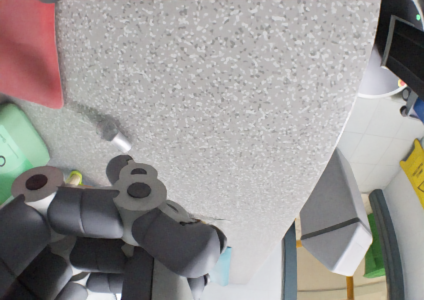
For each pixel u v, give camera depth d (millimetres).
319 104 143
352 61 110
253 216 299
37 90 161
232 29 115
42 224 50
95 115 194
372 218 1741
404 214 1105
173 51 133
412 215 999
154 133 200
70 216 55
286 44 115
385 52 510
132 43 131
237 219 316
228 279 798
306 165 196
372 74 604
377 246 1509
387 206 1327
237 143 191
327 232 908
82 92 173
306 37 108
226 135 186
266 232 341
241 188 247
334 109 142
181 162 228
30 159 224
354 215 825
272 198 253
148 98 169
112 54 139
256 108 158
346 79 121
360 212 889
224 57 131
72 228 56
